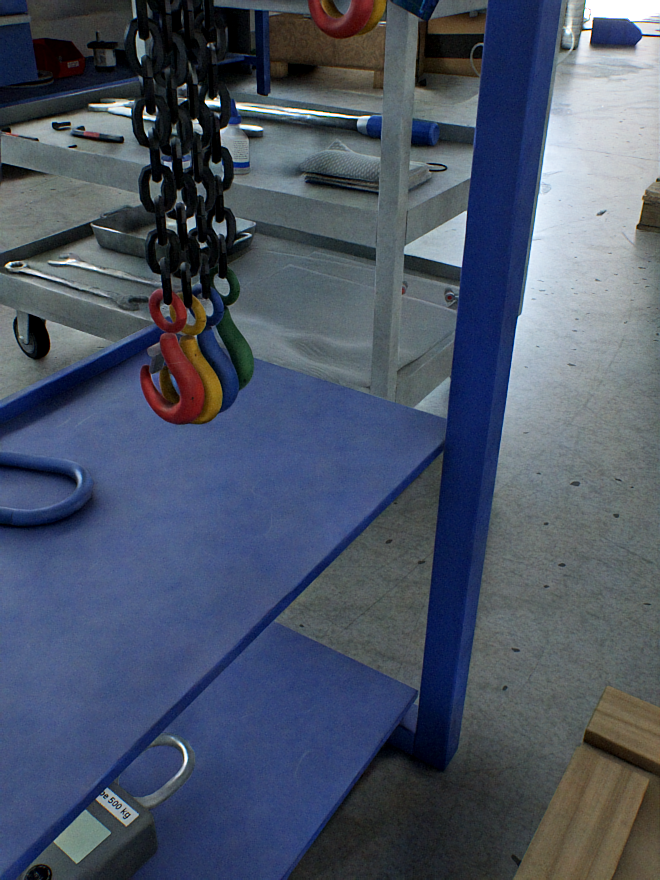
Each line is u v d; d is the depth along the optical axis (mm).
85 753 493
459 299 708
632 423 1664
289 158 1508
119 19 4323
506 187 644
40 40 3772
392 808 952
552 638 1176
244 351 568
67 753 492
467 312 709
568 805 792
